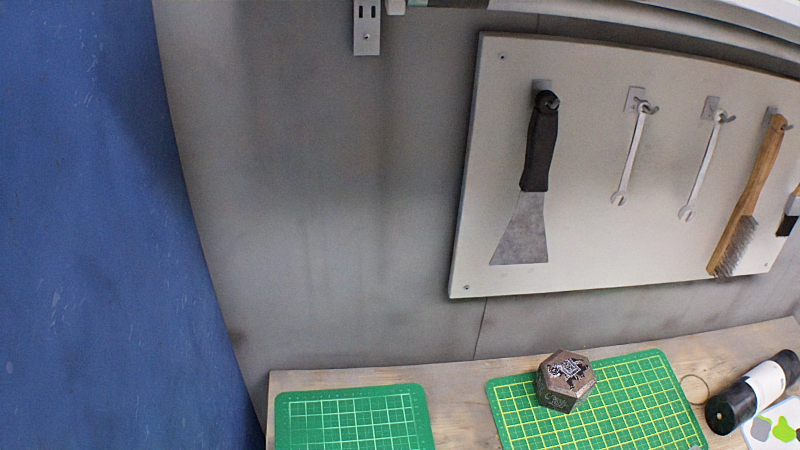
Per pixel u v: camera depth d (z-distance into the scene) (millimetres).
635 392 833
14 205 238
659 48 532
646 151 607
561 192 639
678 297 849
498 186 624
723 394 742
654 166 623
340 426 782
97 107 349
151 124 474
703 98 557
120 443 357
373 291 754
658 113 570
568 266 731
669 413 797
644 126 581
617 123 576
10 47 217
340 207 648
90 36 322
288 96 541
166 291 515
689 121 579
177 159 563
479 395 836
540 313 826
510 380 855
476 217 654
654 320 885
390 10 390
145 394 428
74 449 281
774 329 935
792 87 546
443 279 751
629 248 720
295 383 840
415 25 502
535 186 573
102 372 346
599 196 649
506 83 534
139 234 445
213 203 623
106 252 371
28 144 252
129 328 409
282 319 777
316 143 585
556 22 509
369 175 621
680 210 638
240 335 793
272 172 604
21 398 229
